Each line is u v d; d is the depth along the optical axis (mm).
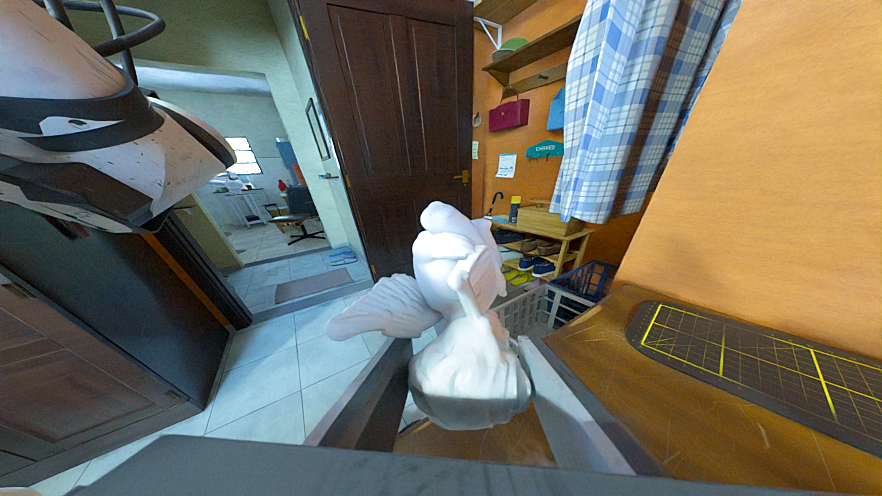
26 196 124
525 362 78
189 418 866
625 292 310
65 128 113
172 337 893
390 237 1551
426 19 1070
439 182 1496
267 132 4354
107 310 690
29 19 94
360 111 1142
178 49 1532
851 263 198
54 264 606
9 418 611
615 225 1197
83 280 660
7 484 664
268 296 1716
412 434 161
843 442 141
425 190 1484
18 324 550
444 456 147
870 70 165
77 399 666
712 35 495
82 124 115
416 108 1242
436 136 1352
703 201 256
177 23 1487
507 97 1415
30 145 127
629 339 228
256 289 1836
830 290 211
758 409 162
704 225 262
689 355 206
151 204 166
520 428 160
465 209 1685
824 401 162
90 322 630
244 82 3449
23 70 95
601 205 488
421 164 1401
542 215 1239
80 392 663
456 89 1273
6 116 101
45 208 139
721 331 230
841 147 184
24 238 566
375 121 1189
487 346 68
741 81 209
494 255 90
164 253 1042
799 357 197
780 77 194
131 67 170
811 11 174
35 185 124
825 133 187
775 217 221
